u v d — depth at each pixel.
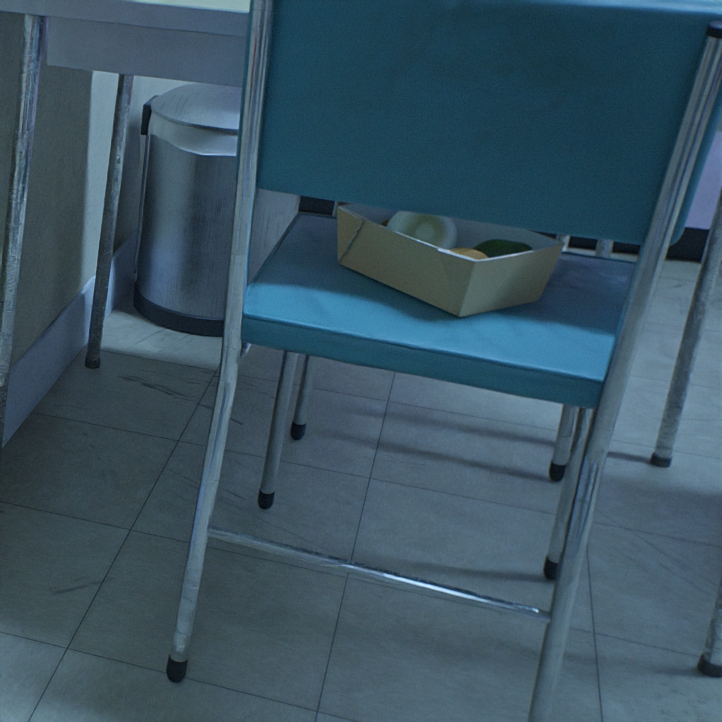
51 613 1.712
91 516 1.939
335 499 2.026
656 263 1.228
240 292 1.404
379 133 1.281
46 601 1.736
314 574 1.832
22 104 1.673
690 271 3.066
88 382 2.363
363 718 1.560
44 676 1.594
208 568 1.830
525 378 1.365
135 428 2.207
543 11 1.176
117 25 1.607
